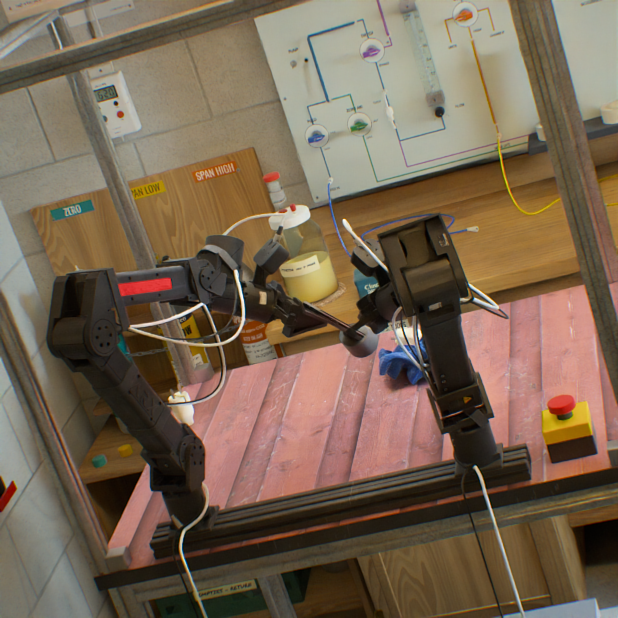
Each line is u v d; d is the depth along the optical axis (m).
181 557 2.200
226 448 2.572
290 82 3.299
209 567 2.253
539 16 2.534
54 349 2.105
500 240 3.120
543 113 1.918
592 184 2.634
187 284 2.260
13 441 3.408
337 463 2.383
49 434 2.201
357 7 3.212
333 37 3.245
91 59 1.970
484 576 3.245
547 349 2.530
